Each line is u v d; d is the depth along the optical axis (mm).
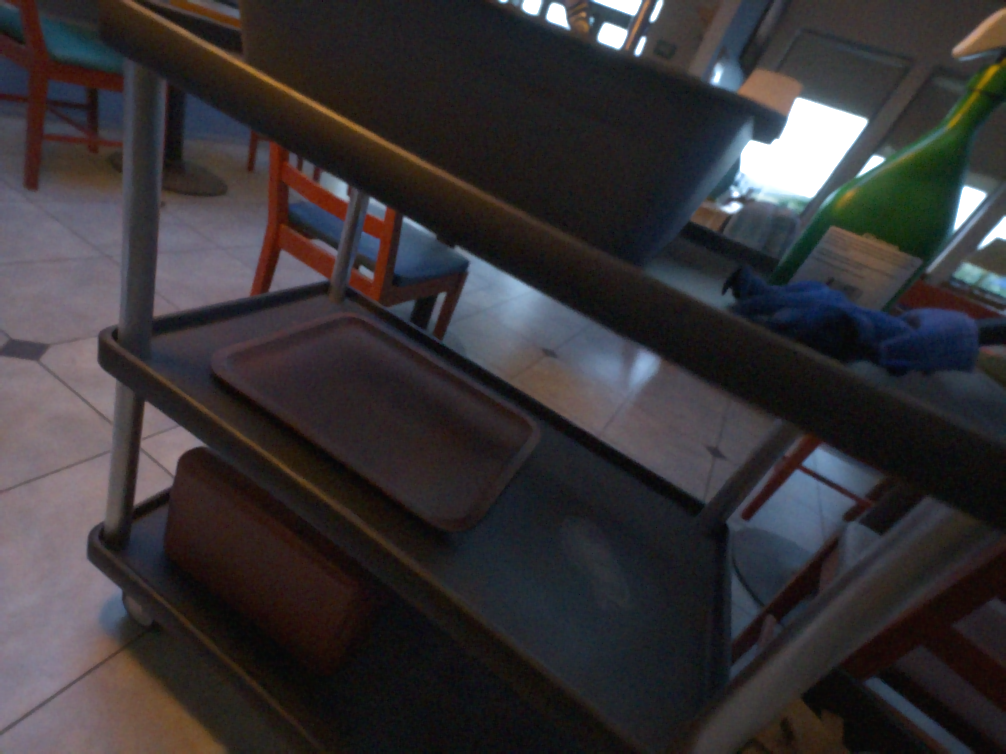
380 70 431
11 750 733
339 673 784
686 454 2059
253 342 737
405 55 416
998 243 3939
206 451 757
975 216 5233
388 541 531
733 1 3881
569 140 381
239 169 2947
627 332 353
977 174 5141
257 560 731
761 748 597
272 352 756
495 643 493
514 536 632
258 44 479
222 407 640
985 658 644
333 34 439
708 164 366
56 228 1798
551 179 398
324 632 716
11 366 1254
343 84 453
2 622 843
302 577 701
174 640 895
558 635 542
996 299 5280
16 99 2089
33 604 875
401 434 710
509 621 534
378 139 397
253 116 440
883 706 652
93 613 890
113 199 2112
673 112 344
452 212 385
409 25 405
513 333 2443
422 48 407
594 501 746
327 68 454
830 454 2576
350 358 821
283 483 566
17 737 745
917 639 678
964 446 294
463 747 765
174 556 812
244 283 1933
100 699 804
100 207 2021
